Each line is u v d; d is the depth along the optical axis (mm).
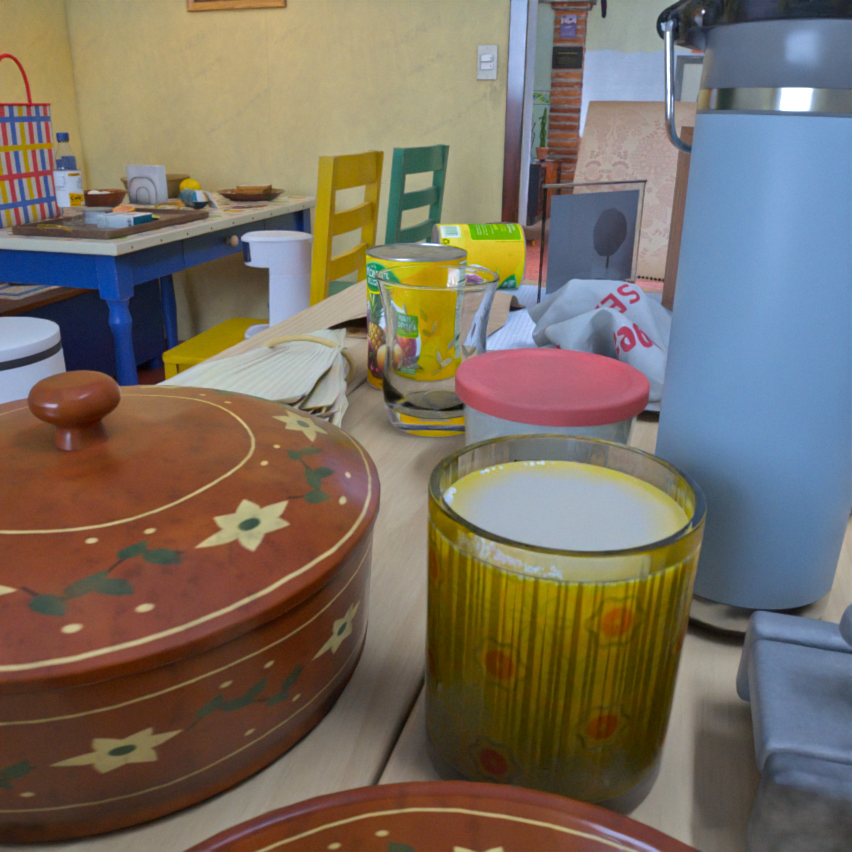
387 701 280
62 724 199
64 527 228
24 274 2012
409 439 507
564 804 164
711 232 272
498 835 165
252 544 233
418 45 2752
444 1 2673
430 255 567
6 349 1555
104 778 211
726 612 305
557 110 7325
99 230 1978
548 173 6763
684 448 300
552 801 164
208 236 2300
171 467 263
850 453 282
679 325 297
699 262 280
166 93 3103
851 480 290
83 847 219
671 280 861
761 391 272
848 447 280
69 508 236
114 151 3266
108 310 2998
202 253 2282
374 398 579
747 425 279
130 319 1978
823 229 248
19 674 189
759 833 203
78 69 3182
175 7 2966
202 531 232
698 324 284
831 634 251
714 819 232
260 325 2201
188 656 206
